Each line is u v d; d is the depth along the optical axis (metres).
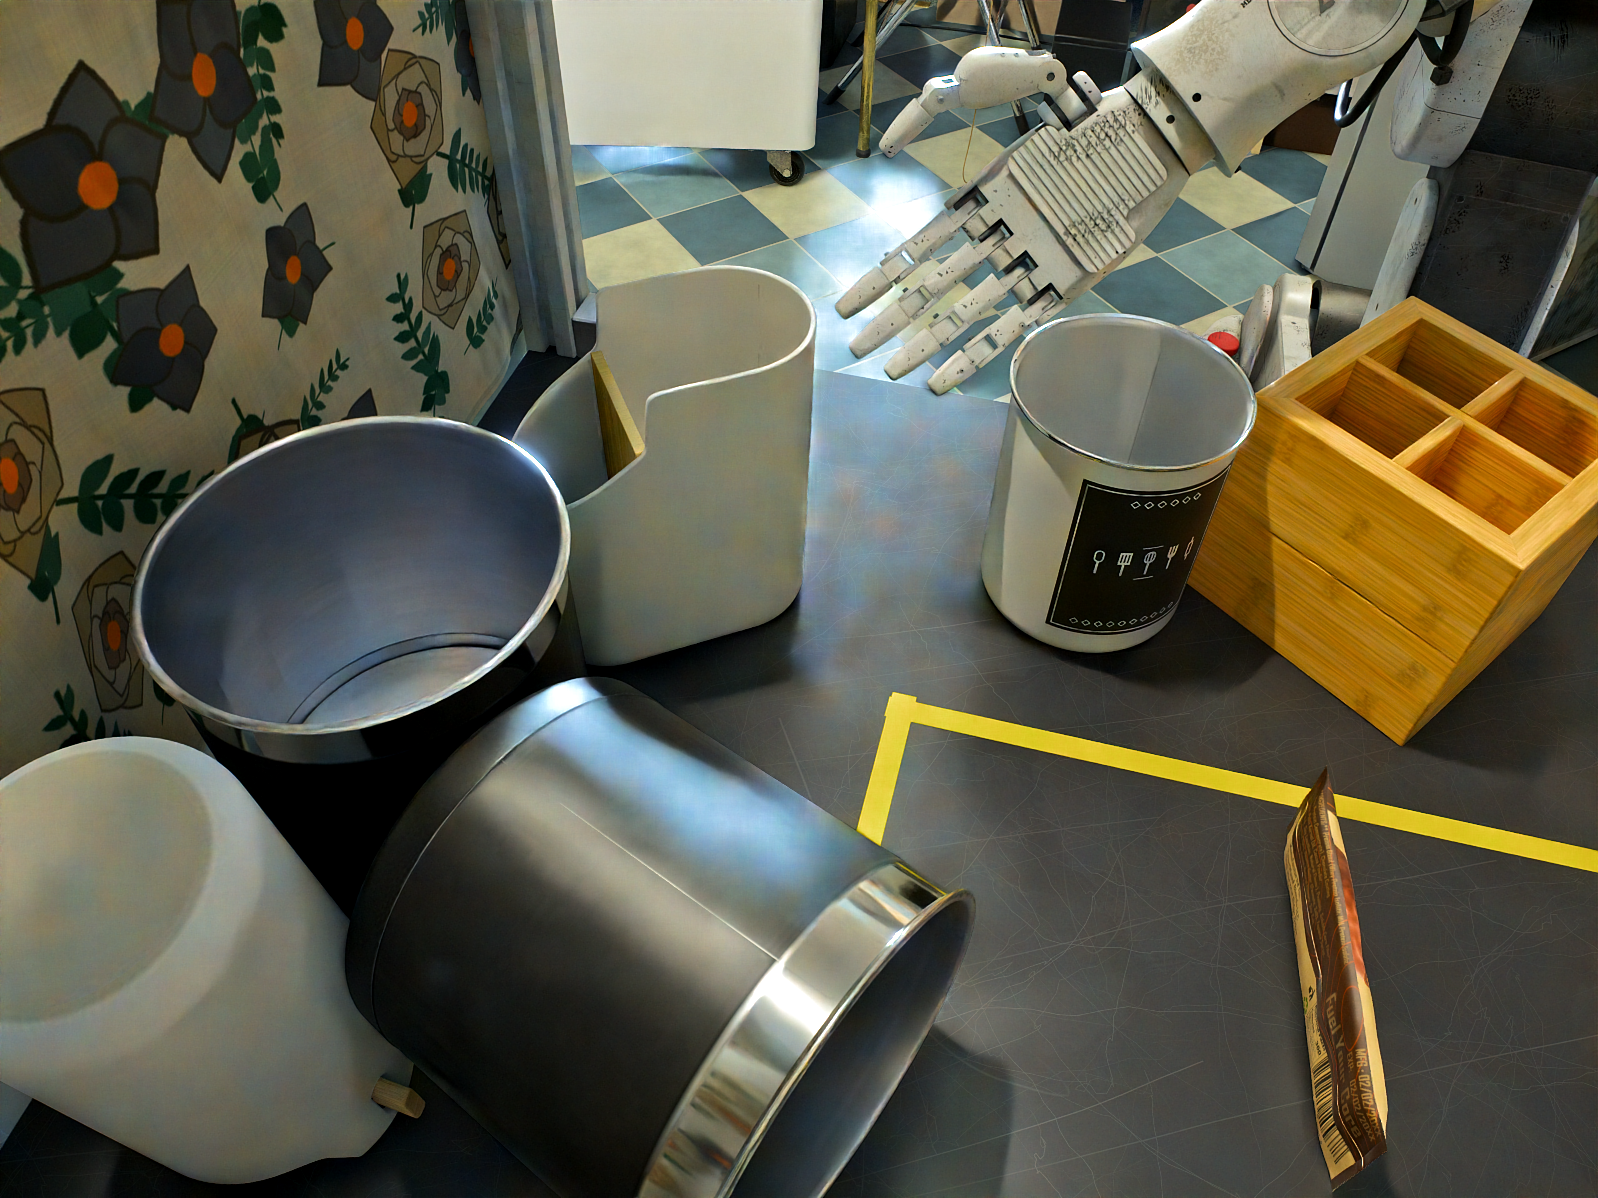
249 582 0.578
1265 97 0.509
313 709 0.657
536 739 0.449
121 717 0.551
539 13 0.720
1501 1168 0.514
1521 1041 0.554
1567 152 0.910
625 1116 0.379
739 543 0.647
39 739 0.496
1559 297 1.946
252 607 0.586
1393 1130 0.526
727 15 2.154
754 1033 0.374
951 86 0.542
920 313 0.600
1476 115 0.910
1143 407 0.706
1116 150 0.551
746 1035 0.374
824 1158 0.512
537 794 0.431
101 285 0.492
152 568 0.503
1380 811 0.639
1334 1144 0.504
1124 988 0.571
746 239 2.311
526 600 0.642
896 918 0.407
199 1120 0.408
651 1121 0.375
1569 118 0.890
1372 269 2.132
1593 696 0.694
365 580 0.634
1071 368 0.691
